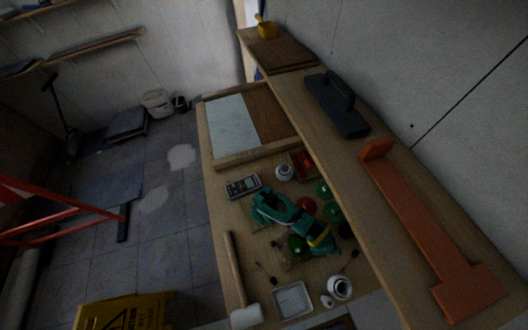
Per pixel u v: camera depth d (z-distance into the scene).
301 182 0.724
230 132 0.902
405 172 0.326
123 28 1.518
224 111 0.998
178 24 1.645
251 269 0.582
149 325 0.960
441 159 0.294
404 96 0.328
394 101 0.354
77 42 1.474
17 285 1.178
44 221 1.114
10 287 1.273
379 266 0.247
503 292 0.201
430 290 0.217
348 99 0.359
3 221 1.418
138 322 0.910
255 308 0.479
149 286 1.242
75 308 1.177
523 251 0.210
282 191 0.727
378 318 0.698
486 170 0.232
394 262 0.247
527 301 0.201
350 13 0.380
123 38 1.432
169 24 1.620
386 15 0.302
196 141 2.005
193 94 2.382
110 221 1.553
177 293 1.209
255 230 0.635
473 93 0.221
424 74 0.277
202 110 1.056
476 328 0.194
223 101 1.052
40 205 1.709
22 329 1.109
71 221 1.582
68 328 1.108
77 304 1.191
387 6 0.293
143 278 1.275
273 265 0.583
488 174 0.231
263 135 0.861
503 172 0.213
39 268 1.352
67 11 1.281
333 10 0.427
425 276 0.233
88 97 1.918
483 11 0.183
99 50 1.591
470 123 0.235
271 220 0.549
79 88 1.803
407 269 0.240
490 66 0.194
